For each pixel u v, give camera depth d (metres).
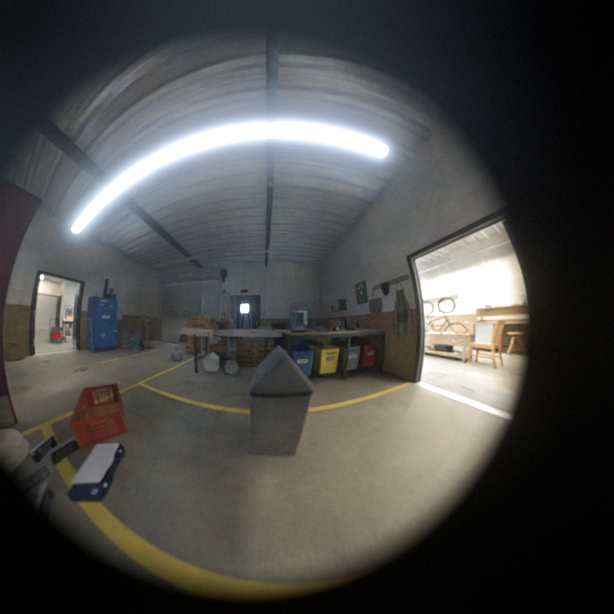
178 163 1.013
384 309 1.589
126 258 3.390
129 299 3.814
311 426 0.814
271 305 4.847
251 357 2.779
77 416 0.326
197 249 3.941
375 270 1.736
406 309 1.056
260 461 0.525
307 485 0.302
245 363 2.793
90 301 2.053
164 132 0.532
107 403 0.725
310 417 0.946
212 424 0.918
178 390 1.476
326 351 1.851
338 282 3.331
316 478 0.330
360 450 0.404
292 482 0.341
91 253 1.980
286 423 0.575
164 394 1.290
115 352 2.455
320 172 1.144
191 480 0.344
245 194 1.891
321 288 4.621
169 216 2.209
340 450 0.471
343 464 0.359
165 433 0.677
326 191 1.462
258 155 1.041
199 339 3.895
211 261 5.054
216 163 1.148
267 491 0.307
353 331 1.620
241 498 0.272
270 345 2.763
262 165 1.220
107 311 2.457
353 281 2.567
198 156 0.975
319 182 1.347
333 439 0.593
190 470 0.410
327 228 2.536
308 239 3.178
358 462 0.328
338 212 1.920
